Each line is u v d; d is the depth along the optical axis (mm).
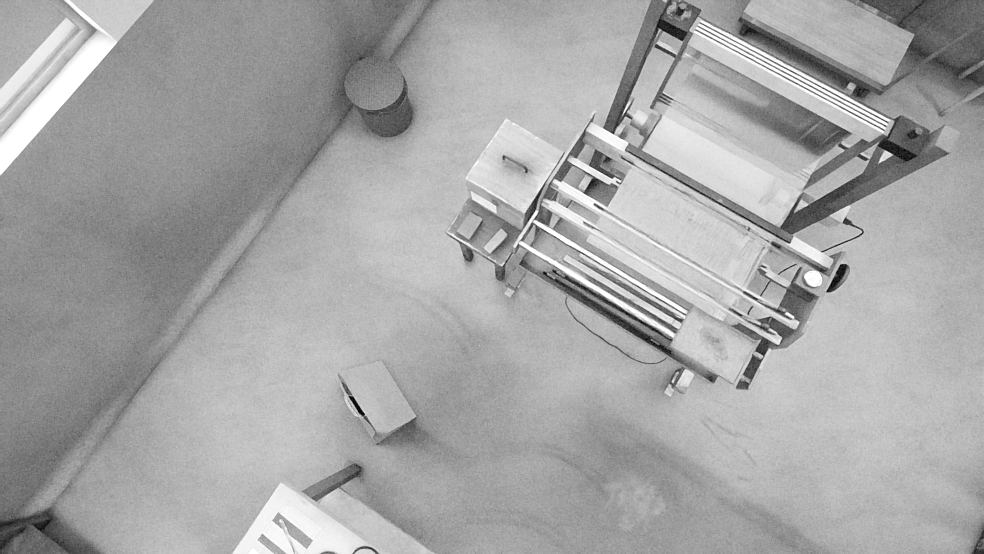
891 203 2906
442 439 2639
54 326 2002
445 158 2947
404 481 2598
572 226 2870
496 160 2089
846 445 2643
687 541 2548
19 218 1657
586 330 2754
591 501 2583
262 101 2336
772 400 2686
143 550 2528
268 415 2659
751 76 1633
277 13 2136
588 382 2700
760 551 2541
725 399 2686
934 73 3070
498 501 2581
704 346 1814
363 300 2781
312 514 1763
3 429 2054
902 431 2658
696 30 1614
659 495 2590
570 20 3130
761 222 1752
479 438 2641
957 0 2673
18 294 1797
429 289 2795
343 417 2659
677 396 2688
